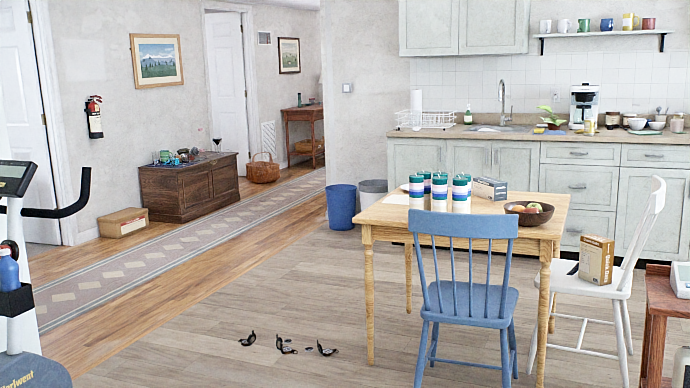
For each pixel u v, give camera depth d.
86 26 4.989
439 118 4.752
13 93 4.803
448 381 2.764
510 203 2.625
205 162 5.792
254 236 5.111
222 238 5.071
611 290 2.599
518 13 4.227
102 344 3.230
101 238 5.188
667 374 2.768
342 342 3.171
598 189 4.018
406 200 3.038
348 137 5.304
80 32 4.936
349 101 5.226
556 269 2.867
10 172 2.040
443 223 2.209
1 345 2.428
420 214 2.249
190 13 6.222
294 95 8.435
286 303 3.697
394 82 5.032
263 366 2.949
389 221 2.676
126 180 5.523
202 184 5.809
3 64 4.774
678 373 1.792
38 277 4.280
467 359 2.957
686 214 3.836
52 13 4.676
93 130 5.035
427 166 4.448
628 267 2.539
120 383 2.832
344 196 5.106
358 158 5.310
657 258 3.960
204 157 5.915
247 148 7.595
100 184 5.236
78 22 4.911
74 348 3.194
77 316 3.594
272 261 4.469
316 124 9.145
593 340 3.111
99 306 3.737
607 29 4.212
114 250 4.845
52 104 4.733
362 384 2.760
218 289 3.953
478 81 4.757
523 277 4.005
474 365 2.598
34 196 4.968
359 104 5.196
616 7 4.275
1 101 2.362
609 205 4.011
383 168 5.238
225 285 4.022
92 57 5.068
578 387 2.683
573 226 4.133
